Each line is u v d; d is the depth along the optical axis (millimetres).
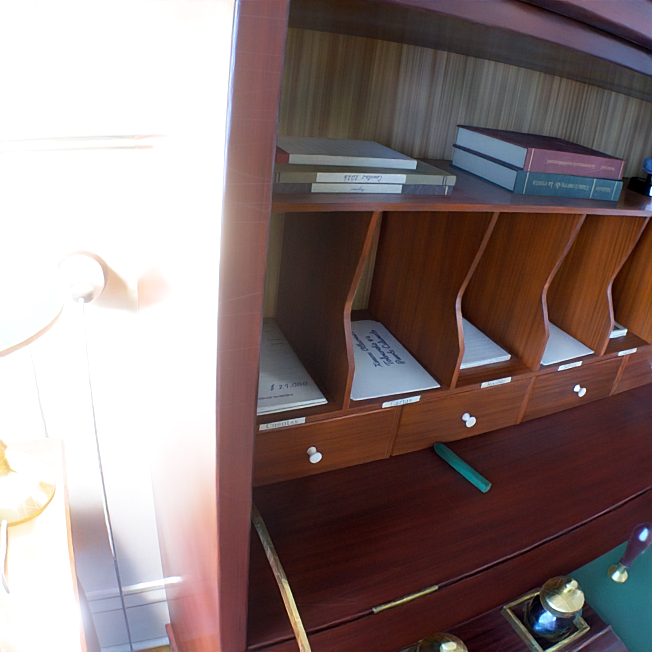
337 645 419
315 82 622
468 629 422
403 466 641
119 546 923
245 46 203
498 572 504
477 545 536
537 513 584
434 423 655
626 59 285
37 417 725
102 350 740
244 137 220
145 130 478
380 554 517
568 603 392
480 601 471
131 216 673
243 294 255
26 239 468
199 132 262
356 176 492
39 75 548
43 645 432
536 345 691
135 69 592
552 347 757
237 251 243
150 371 596
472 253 580
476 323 802
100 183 622
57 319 500
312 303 629
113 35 563
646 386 870
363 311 801
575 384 759
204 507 353
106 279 690
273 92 216
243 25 198
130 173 632
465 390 652
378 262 768
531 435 719
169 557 702
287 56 594
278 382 598
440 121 715
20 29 514
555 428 739
